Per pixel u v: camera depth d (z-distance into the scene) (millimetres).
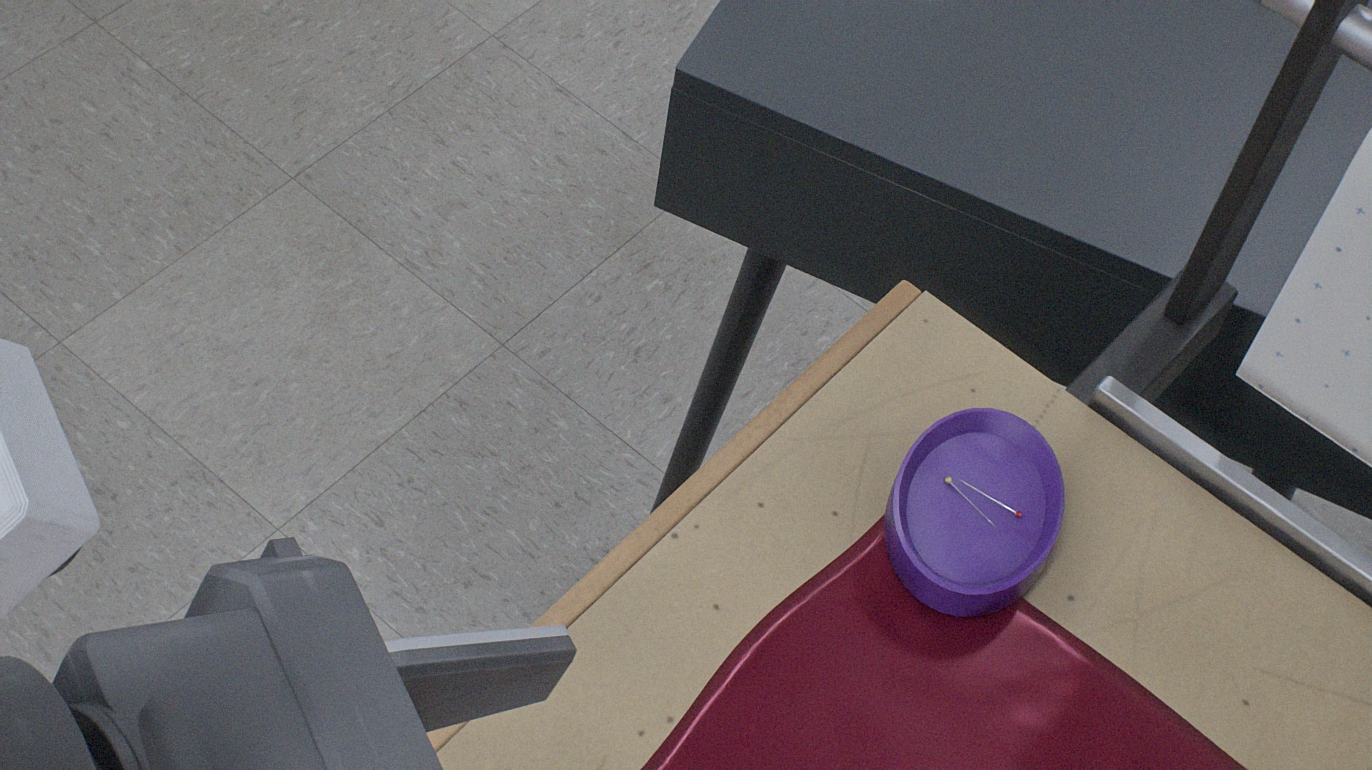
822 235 1423
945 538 995
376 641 466
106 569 1976
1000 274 1375
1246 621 1007
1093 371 1096
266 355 2134
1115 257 1319
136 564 1982
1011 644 985
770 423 1044
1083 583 1009
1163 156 1370
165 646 444
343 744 444
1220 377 1355
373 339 2159
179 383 2103
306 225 2235
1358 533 2150
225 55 2361
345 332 2160
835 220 1407
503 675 504
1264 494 1036
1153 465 1053
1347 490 1379
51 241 2187
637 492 2086
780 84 1372
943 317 1094
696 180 1440
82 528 307
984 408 1032
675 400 2155
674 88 1384
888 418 1053
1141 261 1316
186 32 2374
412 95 2357
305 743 443
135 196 2233
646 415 2140
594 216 2285
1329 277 956
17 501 299
